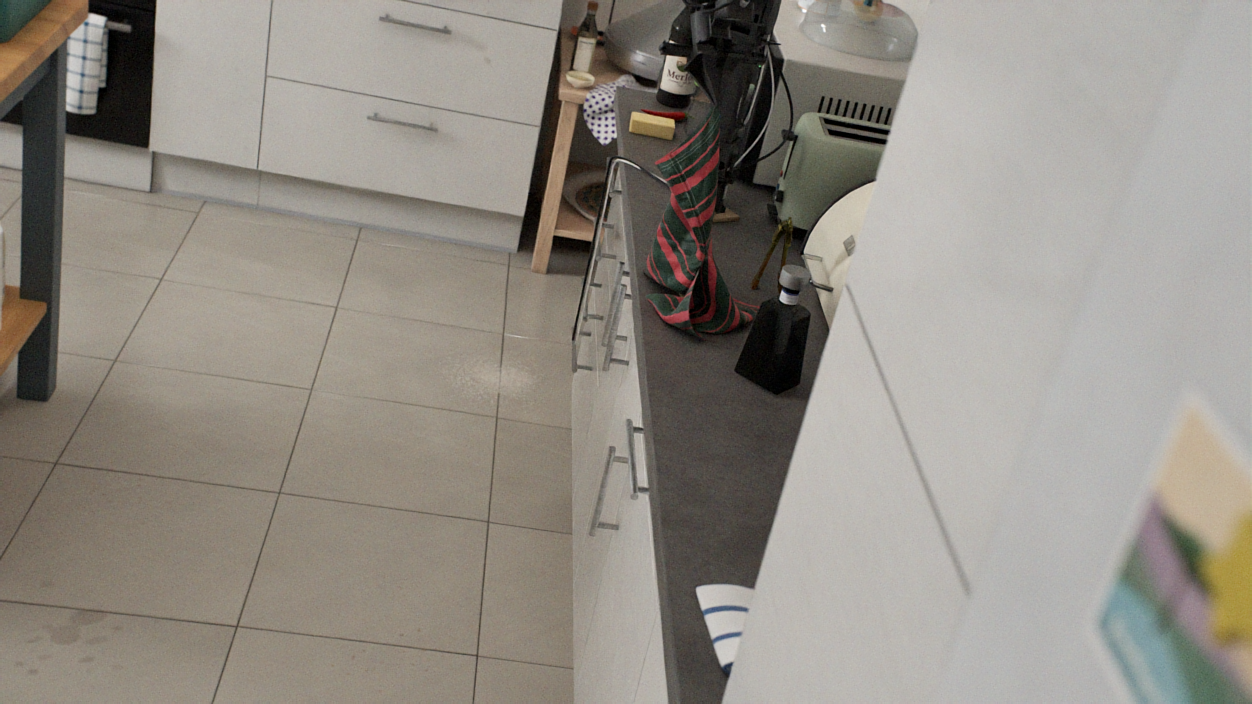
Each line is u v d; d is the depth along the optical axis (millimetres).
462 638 2970
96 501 3137
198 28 4220
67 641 2766
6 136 4393
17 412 3364
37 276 3277
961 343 992
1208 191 534
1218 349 510
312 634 2898
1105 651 551
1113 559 558
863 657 1091
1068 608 588
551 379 3966
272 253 4296
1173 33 772
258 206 4532
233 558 3055
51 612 2825
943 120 1108
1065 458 610
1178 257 547
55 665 2708
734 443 2012
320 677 2799
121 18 4202
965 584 927
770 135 2841
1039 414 642
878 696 1047
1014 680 627
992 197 981
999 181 974
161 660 2764
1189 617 499
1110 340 588
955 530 950
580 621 2728
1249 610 447
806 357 2288
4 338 3146
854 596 1134
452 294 4294
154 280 4018
